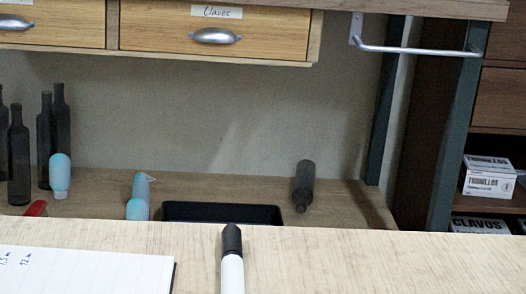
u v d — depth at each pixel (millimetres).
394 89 2374
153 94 2317
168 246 641
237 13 1567
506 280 640
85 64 2265
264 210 2109
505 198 2108
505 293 622
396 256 659
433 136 2155
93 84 2290
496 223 2250
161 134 2369
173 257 611
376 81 2359
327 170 2462
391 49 1543
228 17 1569
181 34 1575
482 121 1951
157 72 2292
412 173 2328
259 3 1527
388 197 2518
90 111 2322
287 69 2321
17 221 656
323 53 2311
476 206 2053
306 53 1626
